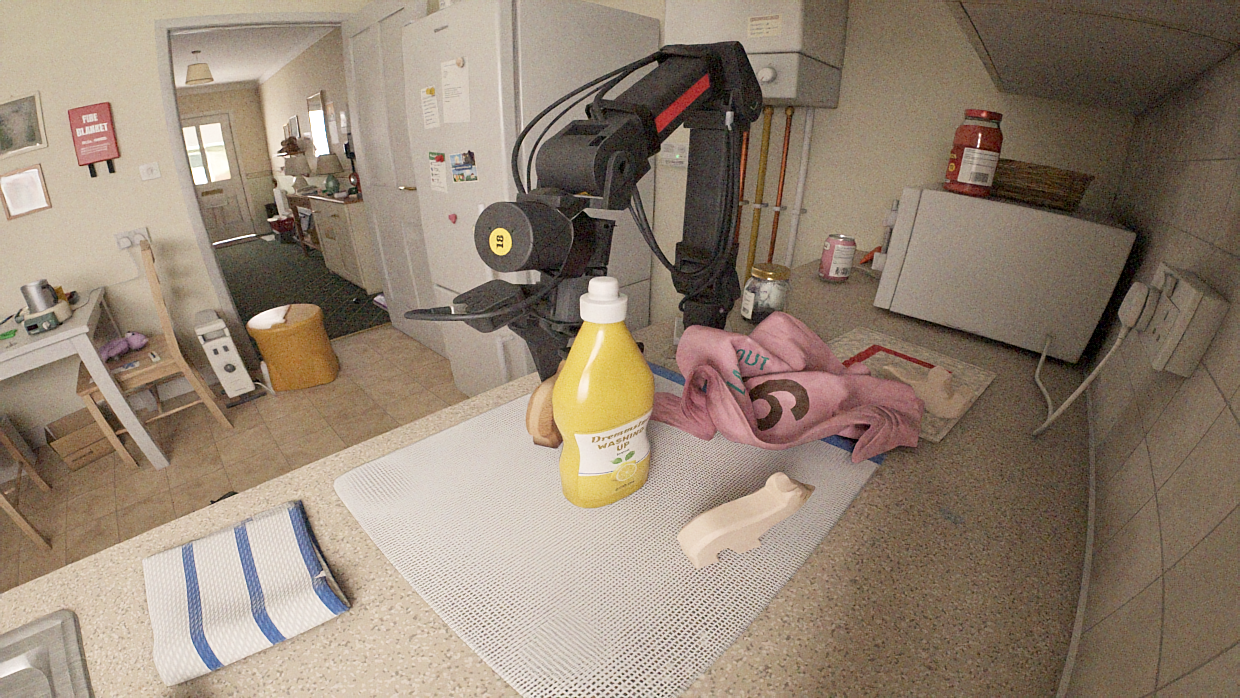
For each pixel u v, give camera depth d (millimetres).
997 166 649
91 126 1213
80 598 229
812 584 312
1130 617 188
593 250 385
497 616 286
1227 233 252
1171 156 429
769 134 1257
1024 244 602
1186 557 170
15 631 172
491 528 363
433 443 460
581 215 368
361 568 314
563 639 272
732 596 304
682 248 602
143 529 1169
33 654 164
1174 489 224
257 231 5717
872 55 1002
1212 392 224
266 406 1911
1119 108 669
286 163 3825
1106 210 815
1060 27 347
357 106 1970
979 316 693
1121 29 289
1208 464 196
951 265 693
